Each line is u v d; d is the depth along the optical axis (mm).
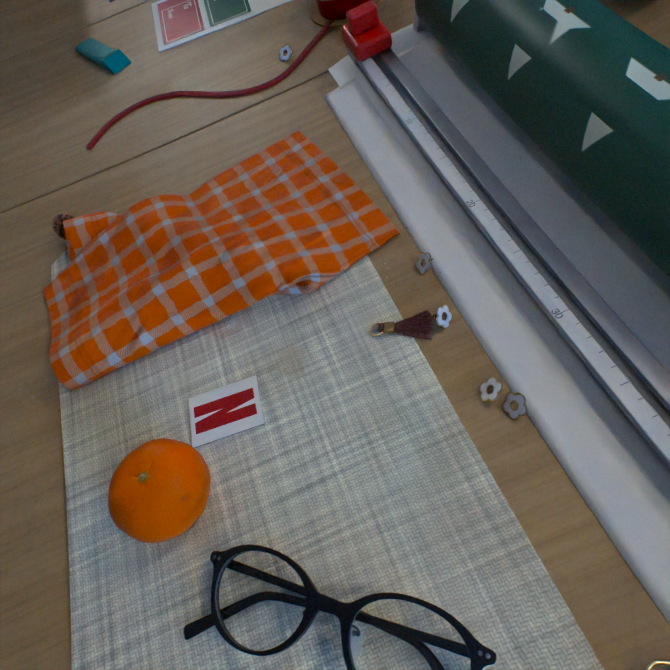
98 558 322
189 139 518
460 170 410
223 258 390
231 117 521
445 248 381
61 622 310
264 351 371
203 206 458
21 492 360
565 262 335
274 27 584
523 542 275
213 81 559
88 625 304
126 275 428
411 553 283
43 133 577
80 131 565
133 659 289
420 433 315
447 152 423
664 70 314
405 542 287
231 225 424
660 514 267
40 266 471
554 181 383
